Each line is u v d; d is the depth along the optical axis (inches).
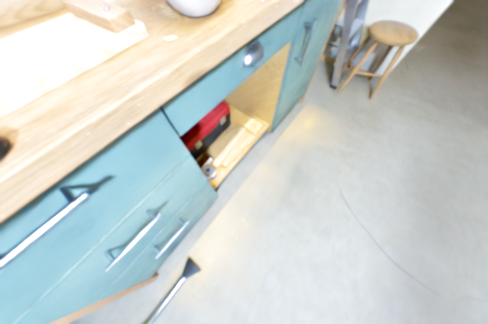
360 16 51.35
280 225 36.97
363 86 58.91
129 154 11.52
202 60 9.62
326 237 35.55
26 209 8.34
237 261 33.81
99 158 9.94
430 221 36.58
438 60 65.26
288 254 34.19
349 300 30.37
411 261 33.05
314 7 22.70
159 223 20.81
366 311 29.57
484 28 76.28
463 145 45.91
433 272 32.09
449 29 76.64
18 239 8.80
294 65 29.22
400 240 34.91
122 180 12.28
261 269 33.04
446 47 69.53
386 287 31.15
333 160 44.66
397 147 46.14
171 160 15.72
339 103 55.09
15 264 9.39
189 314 29.99
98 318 30.04
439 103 53.92
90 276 15.47
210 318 29.65
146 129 11.51
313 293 30.99
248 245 35.19
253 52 15.84
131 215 15.41
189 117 14.43
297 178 42.38
